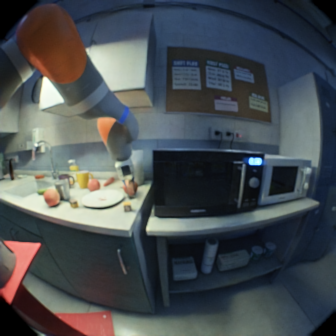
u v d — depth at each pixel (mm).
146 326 418
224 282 579
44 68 110
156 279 811
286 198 545
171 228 430
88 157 882
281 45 732
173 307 587
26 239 366
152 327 415
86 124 836
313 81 434
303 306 284
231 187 481
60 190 449
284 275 657
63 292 479
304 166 519
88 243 365
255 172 475
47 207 373
